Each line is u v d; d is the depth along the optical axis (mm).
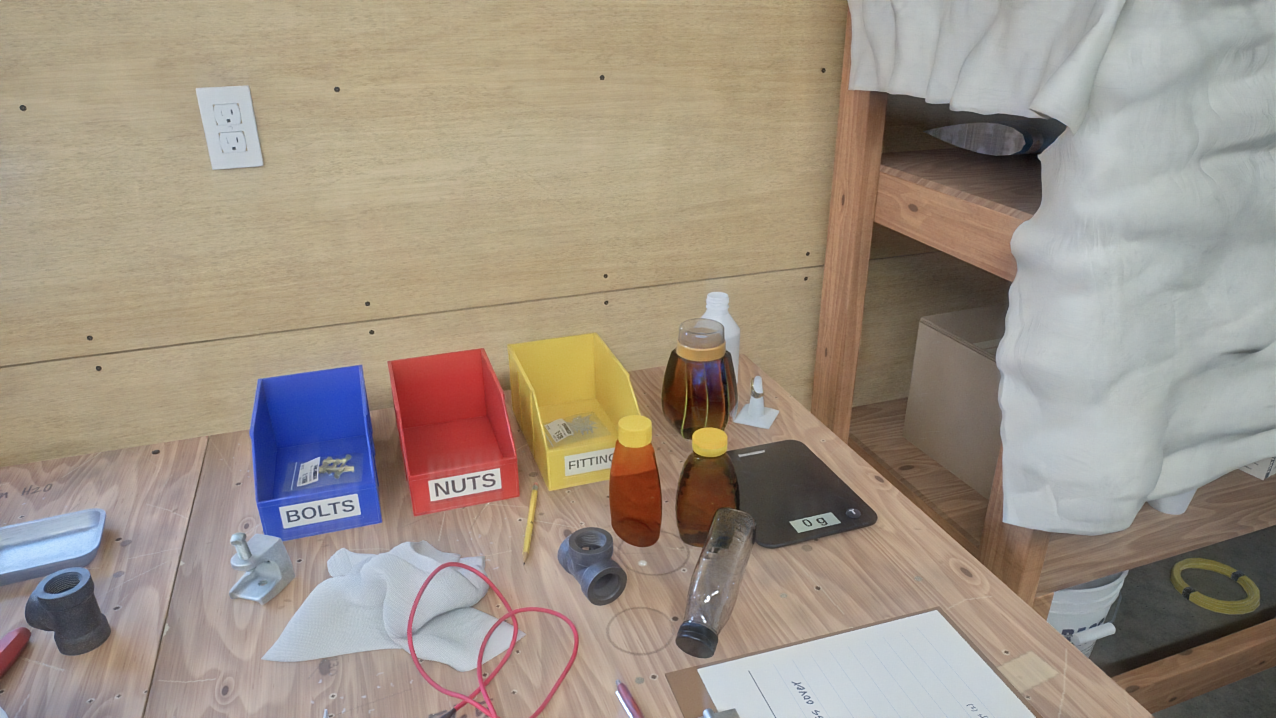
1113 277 903
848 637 858
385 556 860
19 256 1148
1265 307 953
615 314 1499
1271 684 1674
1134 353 935
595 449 1122
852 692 791
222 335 1285
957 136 1397
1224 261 958
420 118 1255
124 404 1276
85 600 835
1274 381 1018
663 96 1367
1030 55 962
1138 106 849
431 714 780
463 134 1285
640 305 1508
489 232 1362
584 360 1331
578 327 1485
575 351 1319
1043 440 1010
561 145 1343
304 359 1343
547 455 1098
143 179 1162
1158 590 1944
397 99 1233
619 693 797
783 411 1329
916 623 876
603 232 1428
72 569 853
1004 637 868
